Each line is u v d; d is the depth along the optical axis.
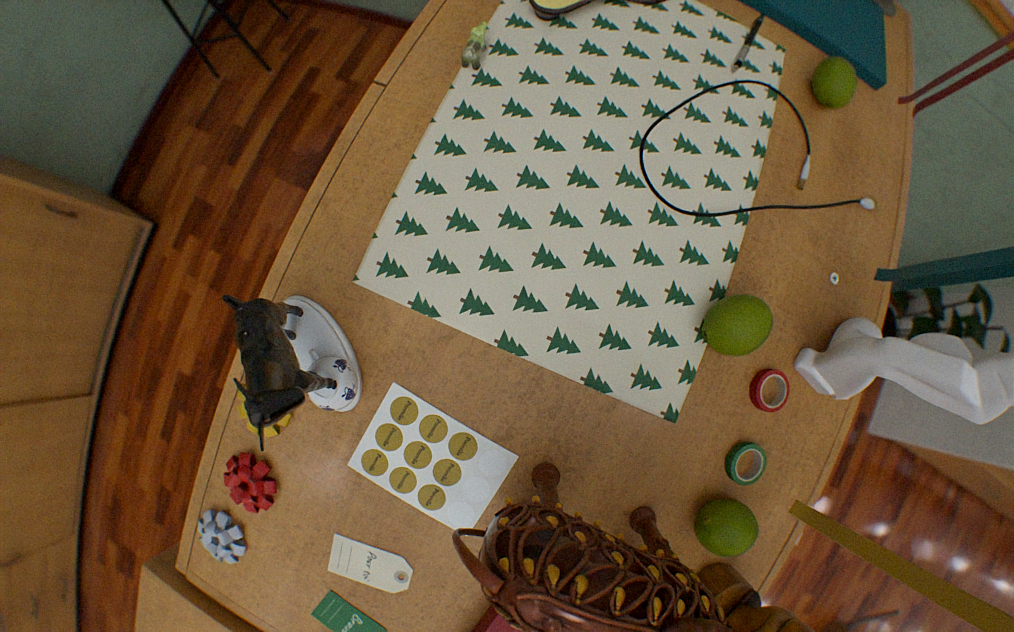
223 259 1.311
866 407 1.278
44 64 0.728
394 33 1.339
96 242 1.019
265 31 1.346
